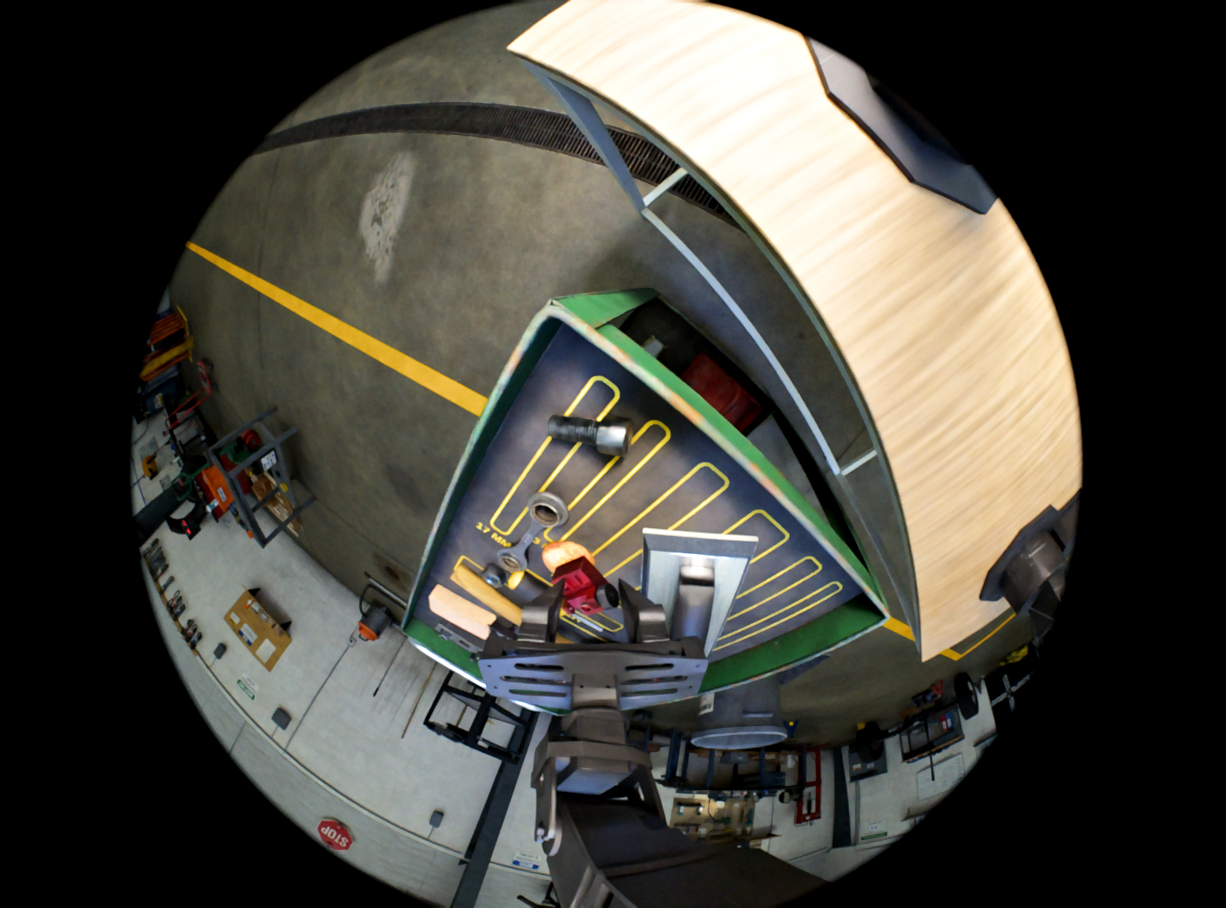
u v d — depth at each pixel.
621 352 0.174
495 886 1.268
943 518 0.216
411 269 0.990
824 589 0.308
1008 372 0.122
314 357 1.338
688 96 0.106
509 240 0.889
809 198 0.129
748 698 1.173
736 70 0.083
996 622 1.290
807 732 3.146
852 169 0.105
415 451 1.515
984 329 0.119
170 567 1.405
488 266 0.951
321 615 2.887
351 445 1.643
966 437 0.170
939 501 0.209
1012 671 1.434
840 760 3.727
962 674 1.864
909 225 0.110
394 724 2.466
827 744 3.661
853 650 1.723
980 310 0.114
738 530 0.287
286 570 2.933
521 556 0.359
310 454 1.863
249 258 0.993
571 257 0.894
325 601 3.050
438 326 1.113
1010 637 1.367
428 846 1.396
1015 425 0.138
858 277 0.147
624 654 0.171
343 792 1.418
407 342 1.177
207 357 1.751
